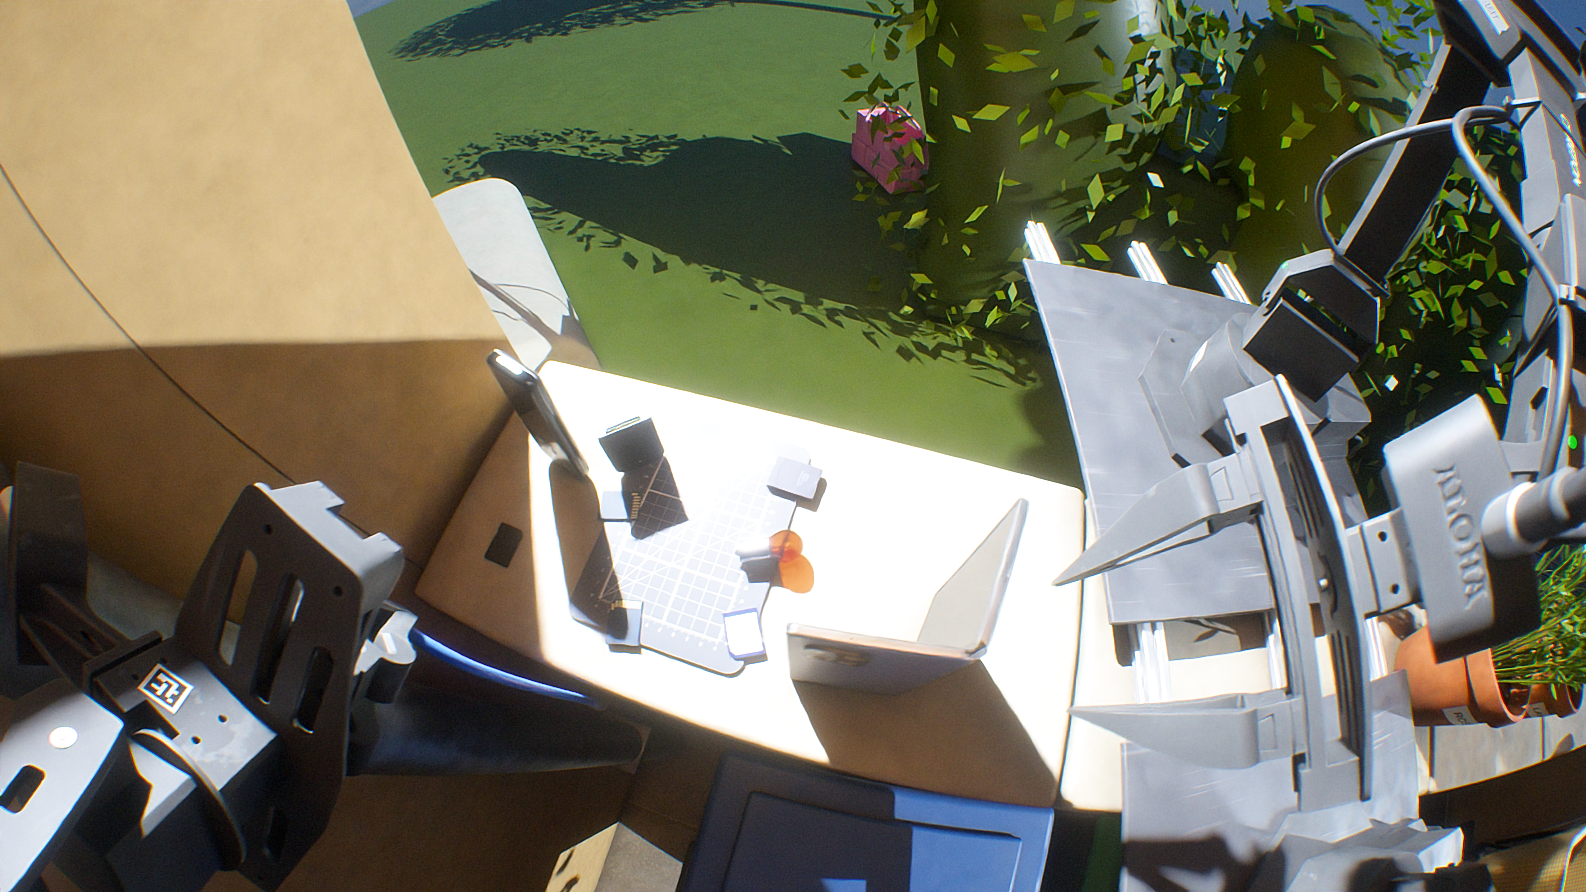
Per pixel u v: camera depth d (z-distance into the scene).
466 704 0.338
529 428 0.359
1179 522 0.151
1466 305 0.667
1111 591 0.316
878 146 2.144
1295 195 0.796
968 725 0.297
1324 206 0.651
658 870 0.906
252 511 0.081
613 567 0.352
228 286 0.158
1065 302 0.466
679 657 0.320
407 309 0.290
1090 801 0.263
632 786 1.009
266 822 0.078
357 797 0.276
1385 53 0.559
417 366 0.313
